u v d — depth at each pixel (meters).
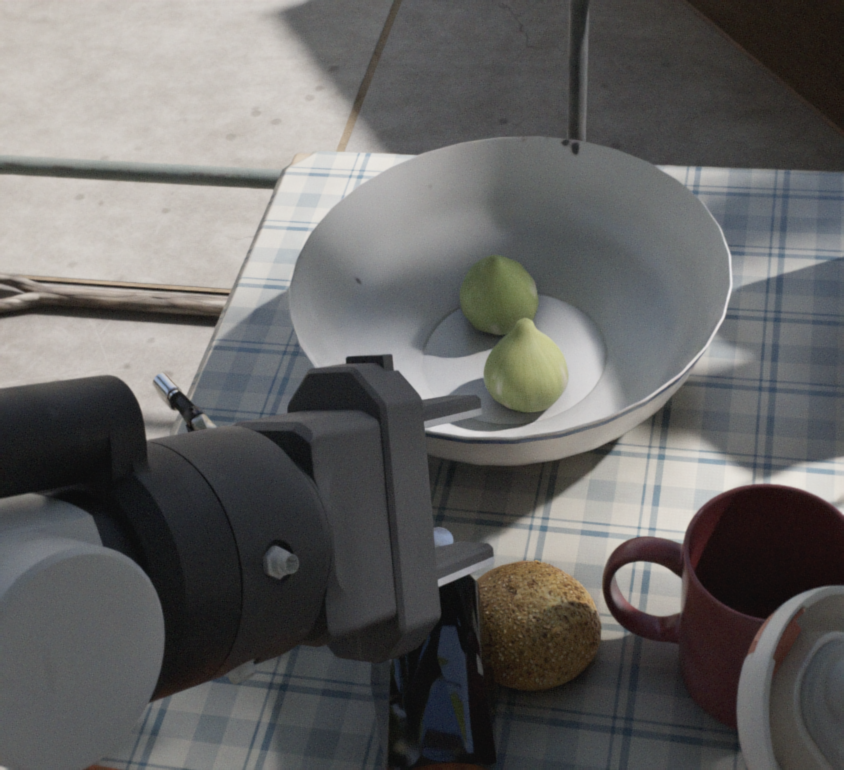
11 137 2.396
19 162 1.823
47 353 2.037
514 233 0.941
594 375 0.871
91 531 0.433
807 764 0.365
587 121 2.265
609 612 0.760
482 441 0.756
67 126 2.401
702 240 0.860
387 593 0.556
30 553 0.394
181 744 0.734
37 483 0.443
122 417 0.461
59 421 0.443
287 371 0.907
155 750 0.733
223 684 0.755
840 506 0.791
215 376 0.911
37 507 0.445
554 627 0.719
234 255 2.135
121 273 2.134
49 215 2.245
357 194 0.905
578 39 1.363
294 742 0.727
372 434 0.550
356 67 2.432
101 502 0.463
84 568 0.398
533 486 0.823
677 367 0.839
